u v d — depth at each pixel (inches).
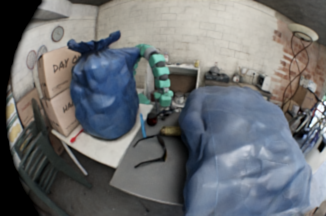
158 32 61.22
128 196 31.55
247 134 12.79
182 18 55.91
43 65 7.92
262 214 7.03
